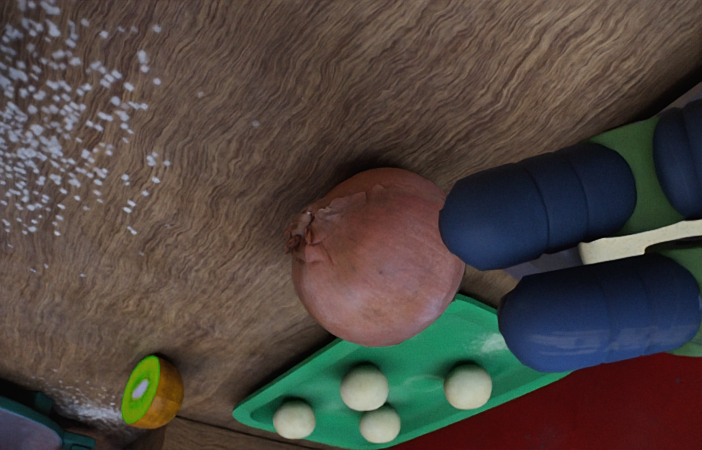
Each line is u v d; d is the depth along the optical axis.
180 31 0.175
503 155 0.217
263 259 0.284
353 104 0.200
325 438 0.473
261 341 0.361
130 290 0.314
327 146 0.218
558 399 0.470
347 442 0.484
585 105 0.193
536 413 0.486
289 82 0.192
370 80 0.190
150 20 0.171
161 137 0.215
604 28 0.165
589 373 0.451
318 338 0.355
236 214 0.254
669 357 0.388
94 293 0.319
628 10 0.158
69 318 0.347
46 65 0.185
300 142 0.216
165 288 0.311
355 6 0.166
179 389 0.367
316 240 0.191
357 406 0.359
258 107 0.202
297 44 0.179
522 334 0.062
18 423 0.453
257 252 0.279
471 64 0.182
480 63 0.181
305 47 0.180
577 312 0.059
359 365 0.380
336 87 0.193
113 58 0.183
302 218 0.197
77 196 0.246
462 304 0.278
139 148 0.220
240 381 0.420
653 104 0.189
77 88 0.194
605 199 0.063
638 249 0.241
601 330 0.058
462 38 0.174
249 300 0.318
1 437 0.502
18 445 0.523
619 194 0.062
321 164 0.226
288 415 0.414
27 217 0.260
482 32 0.171
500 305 0.071
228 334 0.355
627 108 0.192
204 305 0.325
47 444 0.506
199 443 0.493
